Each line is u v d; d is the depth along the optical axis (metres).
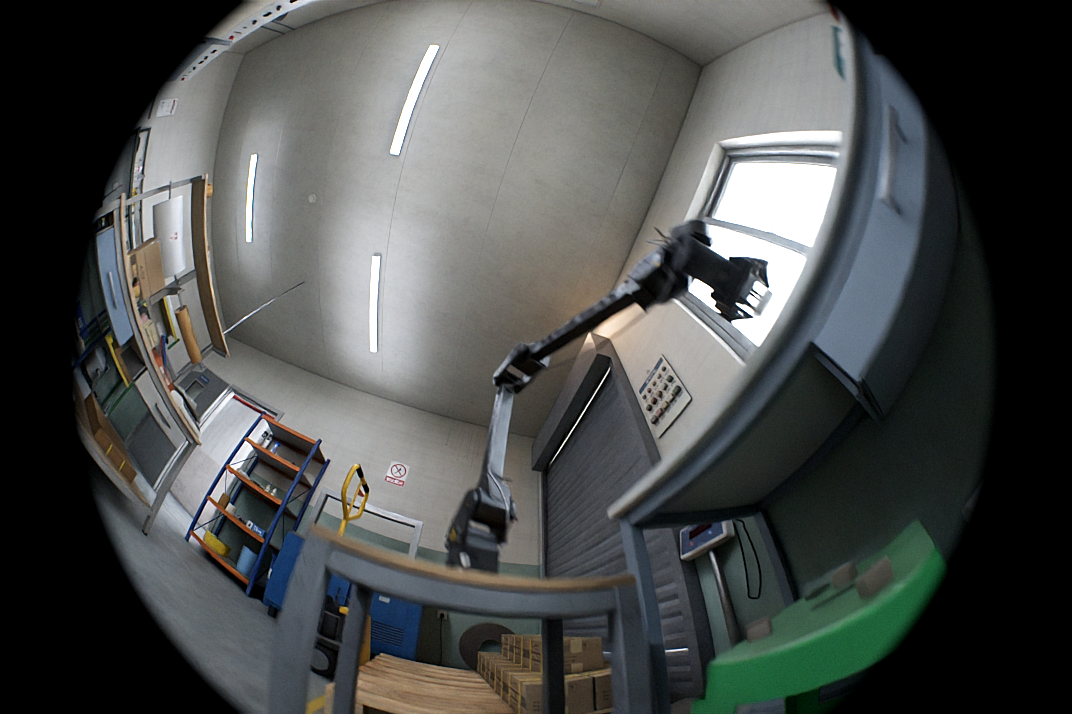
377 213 2.007
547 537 2.168
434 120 1.561
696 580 0.668
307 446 2.063
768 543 0.475
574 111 1.560
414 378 3.099
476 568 0.330
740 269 0.308
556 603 0.234
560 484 2.347
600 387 2.166
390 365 2.991
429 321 2.673
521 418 3.461
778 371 0.262
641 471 1.282
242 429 2.911
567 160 1.825
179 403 0.507
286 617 0.094
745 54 0.551
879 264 0.107
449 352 2.890
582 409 2.463
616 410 1.791
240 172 1.306
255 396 2.274
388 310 2.586
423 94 1.390
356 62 0.996
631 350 1.865
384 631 0.898
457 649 1.242
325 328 2.678
